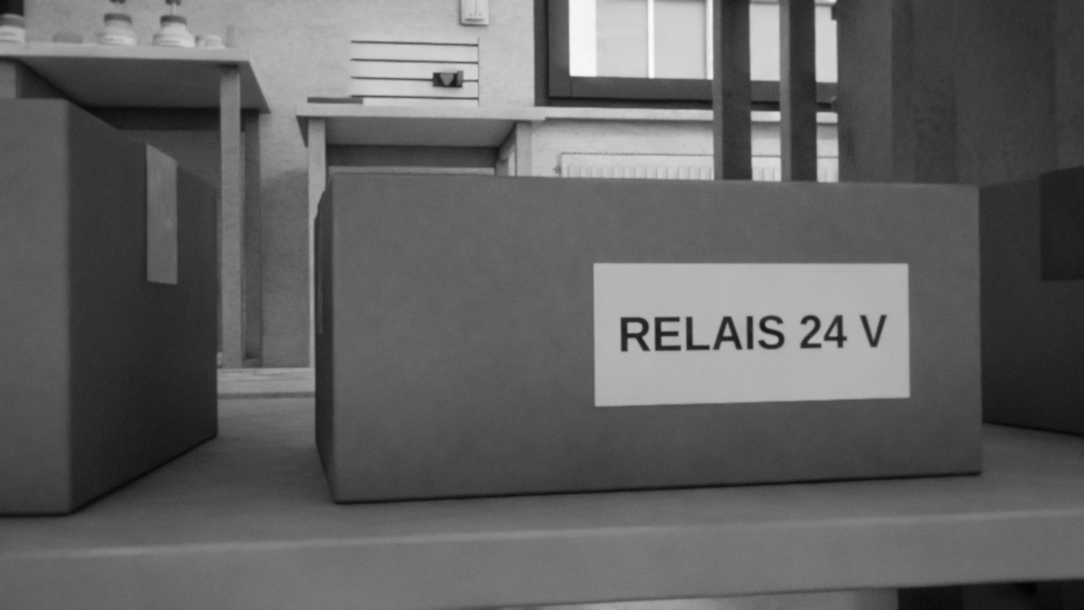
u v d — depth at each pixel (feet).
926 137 3.114
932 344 1.268
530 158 9.536
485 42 11.357
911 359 1.262
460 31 11.318
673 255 1.200
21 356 1.067
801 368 1.230
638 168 11.121
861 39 4.842
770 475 1.222
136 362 1.307
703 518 1.029
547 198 1.170
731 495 1.157
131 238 1.290
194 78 9.258
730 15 4.743
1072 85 3.186
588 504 1.110
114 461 1.215
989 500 1.112
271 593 0.939
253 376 3.547
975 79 3.953
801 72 5.135
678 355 1.199
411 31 11.241
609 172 11.088
